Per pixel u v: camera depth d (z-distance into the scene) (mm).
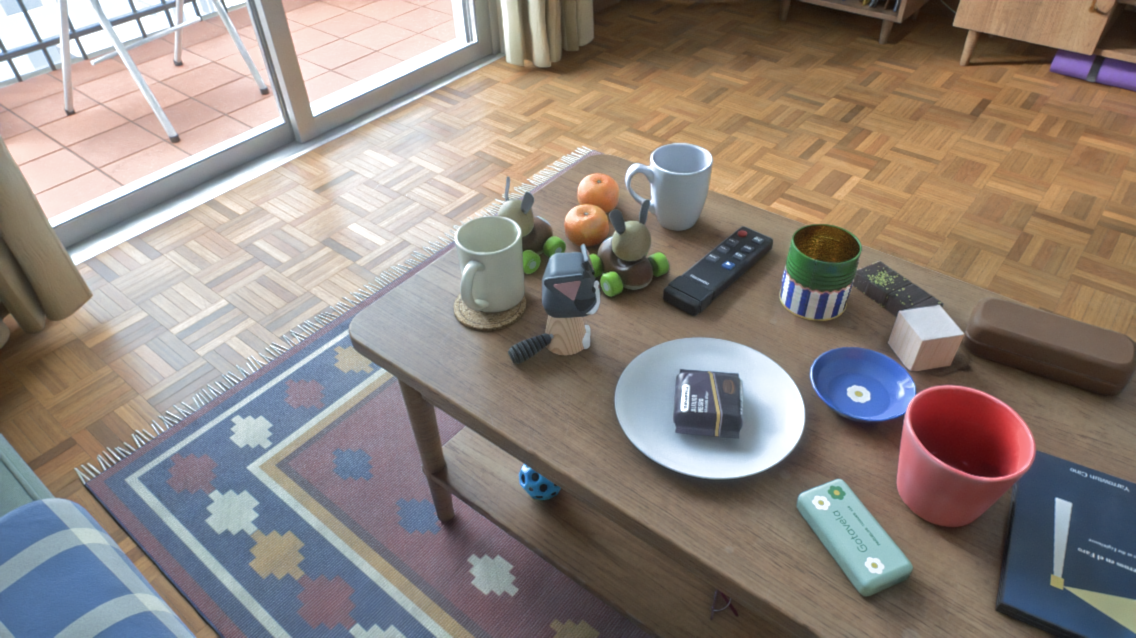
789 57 2522
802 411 784
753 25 2740
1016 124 2139
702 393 786
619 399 804
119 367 1493
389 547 1170
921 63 2460
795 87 2352
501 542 1172
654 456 747
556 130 2181
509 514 1055
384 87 2291
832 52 2543
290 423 1365
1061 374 820
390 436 1336
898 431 786
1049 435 777
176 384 1454
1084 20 2126
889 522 705
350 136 2186
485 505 1067
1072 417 794
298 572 1142
